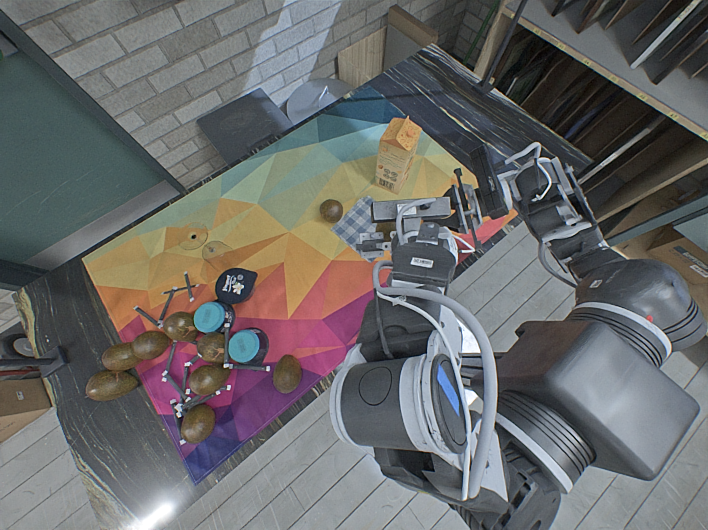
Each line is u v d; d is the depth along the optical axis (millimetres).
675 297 297
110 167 1277
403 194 874
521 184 437
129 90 993
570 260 481
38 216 1238
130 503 614
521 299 1533
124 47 900
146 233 839
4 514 1236
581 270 431
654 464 234
